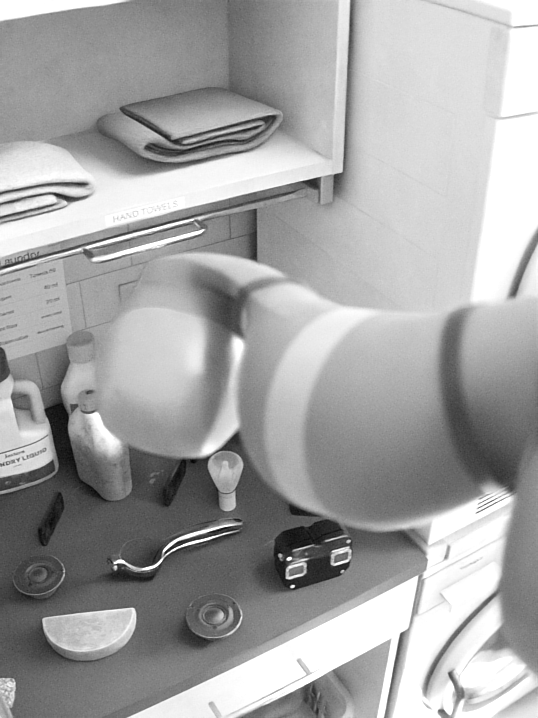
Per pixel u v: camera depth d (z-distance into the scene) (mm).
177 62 1276
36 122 1206
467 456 437
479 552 1410
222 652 1153
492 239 986
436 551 1327
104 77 1225
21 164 1019
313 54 1105
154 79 1271
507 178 942
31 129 1207
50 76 1178
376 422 445
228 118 1123
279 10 1141
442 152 984
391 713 1634
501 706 1989
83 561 1286
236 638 1173
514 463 453
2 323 1366
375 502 459
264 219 1450
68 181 1006
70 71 1191
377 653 1537
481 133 915
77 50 1178
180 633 1179
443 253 1048
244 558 1298
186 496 1409
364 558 1299
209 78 1321
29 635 1166
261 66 1236
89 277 1414
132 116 1149
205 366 596
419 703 1662
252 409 501
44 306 1394
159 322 606
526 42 838
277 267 1463
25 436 1356
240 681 1223
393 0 965
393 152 1068
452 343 435
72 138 1228
